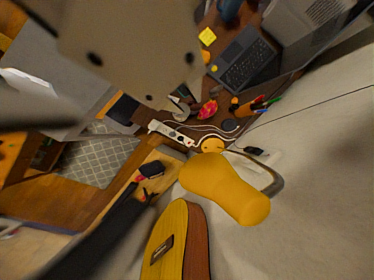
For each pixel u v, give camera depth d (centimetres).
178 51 5.1
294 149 24.7
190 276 18.6
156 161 65.0
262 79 30.9
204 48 36.0
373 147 15.4
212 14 33.5
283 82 41.6
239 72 38.0
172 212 37.0
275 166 25.6
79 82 36.8
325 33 23.1
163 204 70.7
